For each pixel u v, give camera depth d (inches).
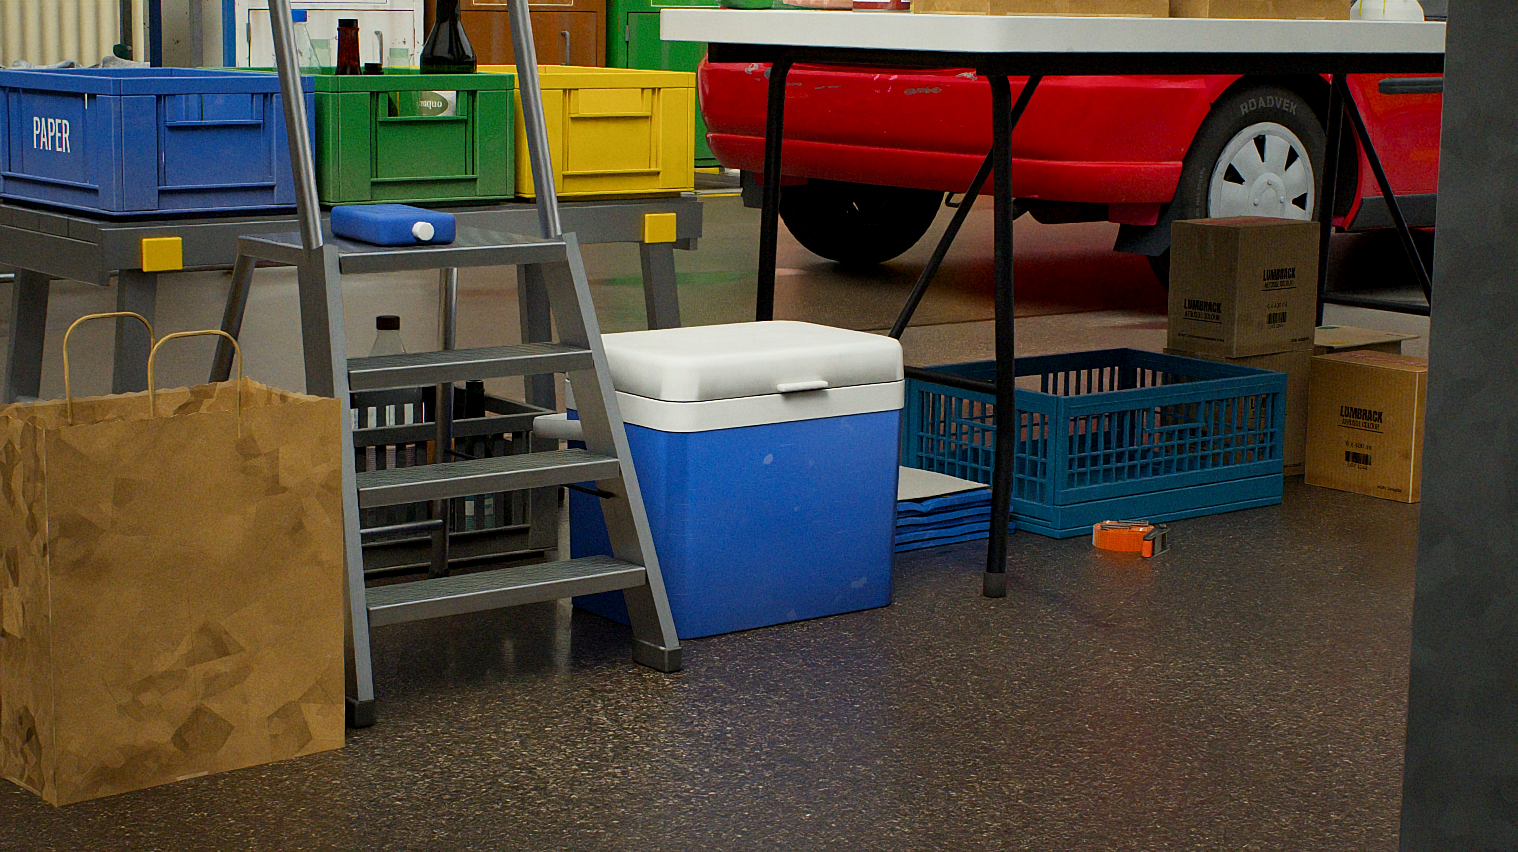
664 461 119.38
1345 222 255.63
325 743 102.36
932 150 247.28
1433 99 258.86
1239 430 162.07
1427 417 44.56
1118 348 164.51
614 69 143.71
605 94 144.63
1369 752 104.17
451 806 95.61
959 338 230.67
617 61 389.23
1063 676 115.39
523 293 150.04
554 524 138.32
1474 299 43.56
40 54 386.89
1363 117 252.36
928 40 125.32
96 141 120.60
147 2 372.66
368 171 127.06
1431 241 334.63
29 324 131.61
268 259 113.61
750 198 288.66
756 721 107.51
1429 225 267.81
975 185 141.41
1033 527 146.30
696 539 120.07
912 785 99.03
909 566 137.41
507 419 135.68
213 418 97.13
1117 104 233.75
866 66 256.41
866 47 129.08
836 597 125.94
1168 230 239.31
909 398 154.21
